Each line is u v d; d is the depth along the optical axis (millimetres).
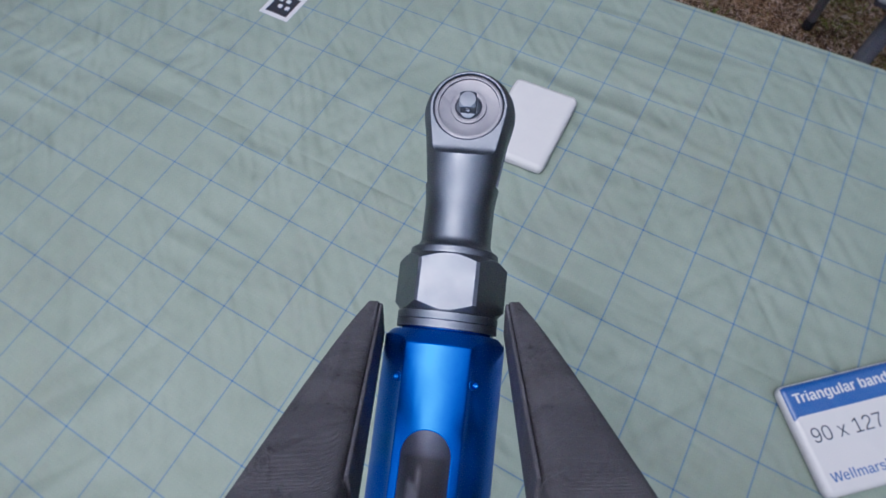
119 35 678
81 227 558
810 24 1545
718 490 426
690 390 460
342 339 178
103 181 582
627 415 454
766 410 450
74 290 527
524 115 576
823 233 517
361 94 618
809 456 423
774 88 595
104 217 562
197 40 668
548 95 587
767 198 536
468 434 179
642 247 520
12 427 472
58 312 518
